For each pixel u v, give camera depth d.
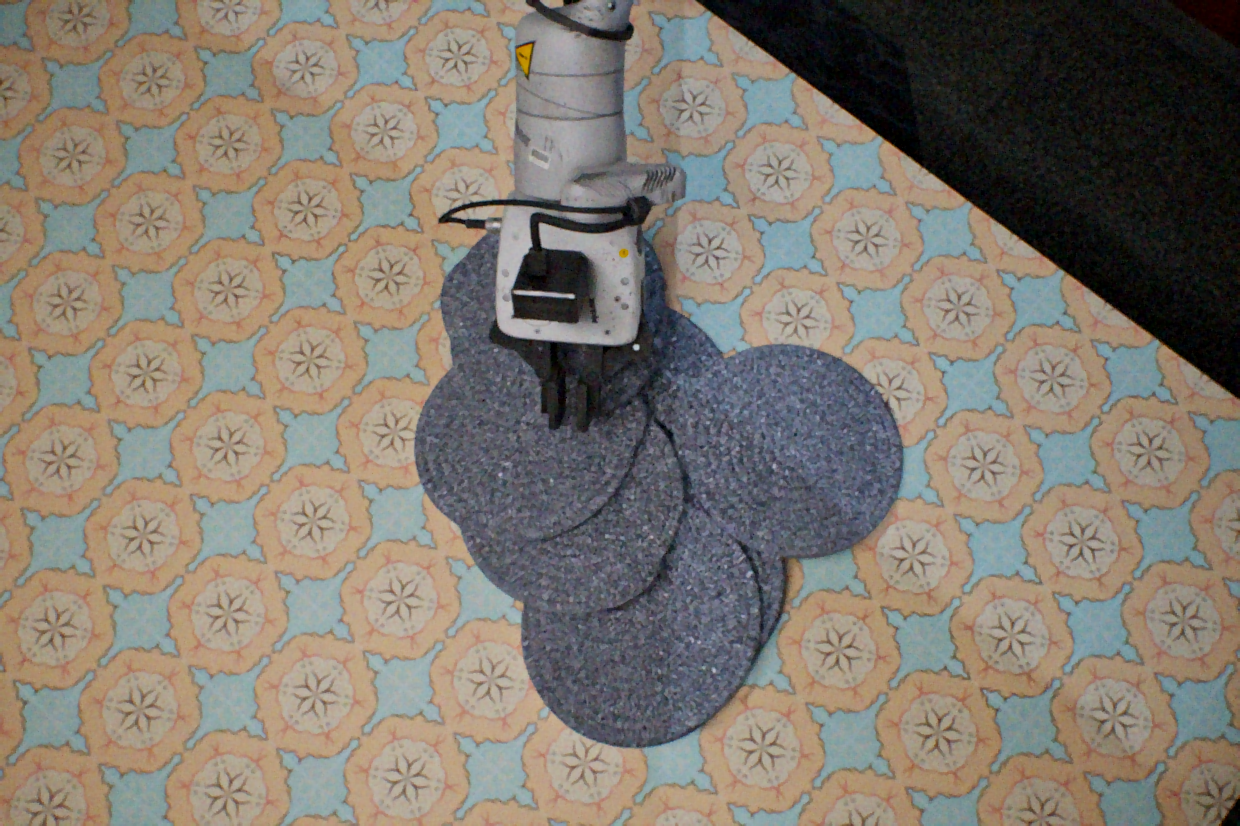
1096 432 0.931
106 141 0.999
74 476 0.926
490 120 1.002
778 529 0.883
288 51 1.019
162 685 0.886
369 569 0.907
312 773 0.869
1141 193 1.905
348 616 0.898
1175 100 1.947
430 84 1.011
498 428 0.905
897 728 0.875
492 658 0.890
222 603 0.901
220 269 0.969
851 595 0.900
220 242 0.975
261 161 0.993
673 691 0.854
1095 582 0.901
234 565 0.908
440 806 0.863
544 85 0.712
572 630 0.865
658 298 0.919
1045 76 1.959
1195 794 0.862
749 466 0.897
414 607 0.899
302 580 0.905
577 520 0.862
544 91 0.714
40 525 0.917
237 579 0.905
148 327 0.957
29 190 0.988
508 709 0.880
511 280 0.787
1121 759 0.869
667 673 0.859
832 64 1.967
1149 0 1.981
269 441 0.933
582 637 0.864
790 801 0.863
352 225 0.978
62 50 1.021
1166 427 0.932
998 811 0.860
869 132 0.997
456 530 0.914
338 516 0.917
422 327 0.956
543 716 0.879
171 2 1.032
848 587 0.901
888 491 0.906
